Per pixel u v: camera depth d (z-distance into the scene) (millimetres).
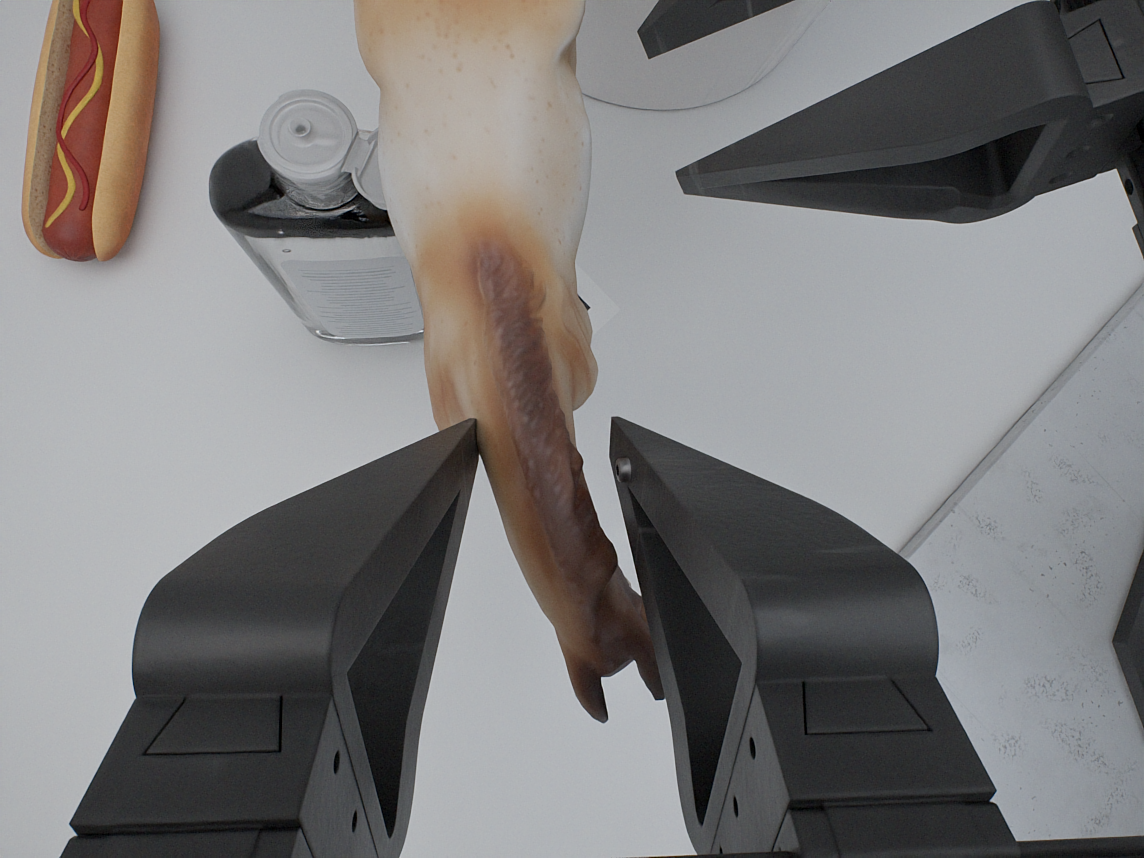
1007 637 367
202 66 366
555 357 146
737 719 79
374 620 83
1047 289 418
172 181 355
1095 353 402
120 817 60
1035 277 418
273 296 353
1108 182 436
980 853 60
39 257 340
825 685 72
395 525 89
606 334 374
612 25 329
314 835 65
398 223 162
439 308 150
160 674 69
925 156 139
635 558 129
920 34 434
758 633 71
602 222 384
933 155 138
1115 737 367
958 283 410
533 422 130
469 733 333
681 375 377
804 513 91
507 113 145
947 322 405
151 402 336
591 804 336
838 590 74
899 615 73
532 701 340
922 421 393
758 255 394
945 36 436
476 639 340
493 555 348
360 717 100
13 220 341
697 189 174
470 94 143
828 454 381
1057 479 386
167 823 60
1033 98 123
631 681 348
